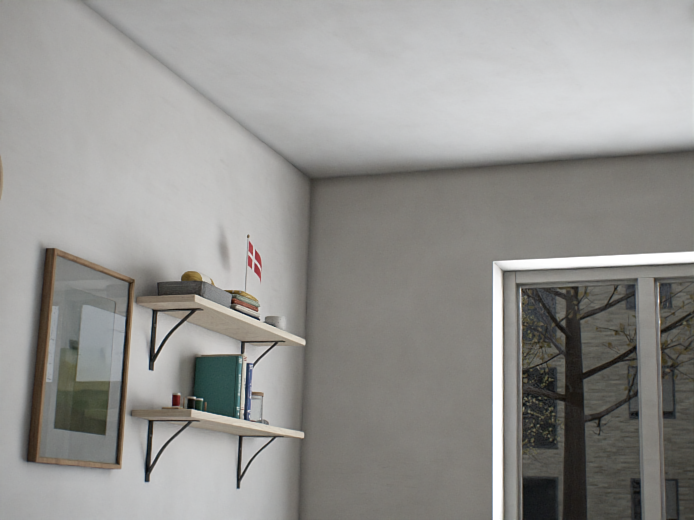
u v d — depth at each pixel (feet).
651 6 10.310
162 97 11.954
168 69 12.110
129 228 11.183
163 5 10.587
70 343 10.023
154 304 11.236
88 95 10.586
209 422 11.470
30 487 9.457
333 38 11.212
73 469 10.068
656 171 14.396
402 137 14.099
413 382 14.868
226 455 13.012
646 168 14.447
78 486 10.130
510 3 10.334
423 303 15.058
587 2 10.268
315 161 15.170
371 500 14.714
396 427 14.814
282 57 11.720
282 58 11.746
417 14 10.618
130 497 10.966
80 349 10.169
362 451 14.898
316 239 15.788
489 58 11.588
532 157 14.730
